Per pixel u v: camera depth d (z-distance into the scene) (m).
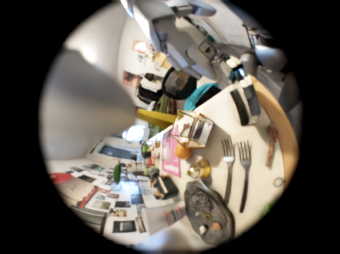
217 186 0.103
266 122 0.053
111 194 0.253
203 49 0.945
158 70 1.519
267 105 0.051
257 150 0.061
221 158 0.132
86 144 0.791
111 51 0.645
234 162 0.099
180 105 1.836
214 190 0.103
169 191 0.185
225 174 0.104
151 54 1.144
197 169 0.138
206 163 0.156
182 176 0.225
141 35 0.654
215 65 0.925
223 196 0.074
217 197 0.076
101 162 0.930
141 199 0.340
